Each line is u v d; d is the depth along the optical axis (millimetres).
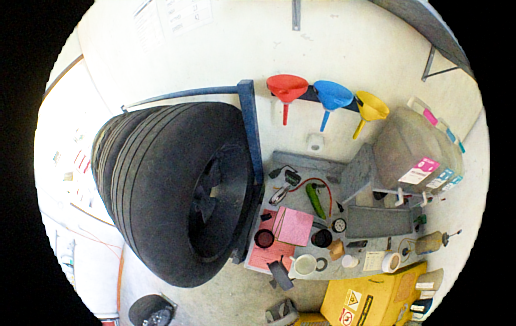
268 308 768
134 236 121
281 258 433
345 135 502
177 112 218
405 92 231
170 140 172
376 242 420
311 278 392
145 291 651
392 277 244
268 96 468
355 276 347
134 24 165
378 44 174
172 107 254
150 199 135
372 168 381
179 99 570
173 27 247
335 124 478
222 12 221
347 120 441
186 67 410
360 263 381
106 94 595
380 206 529
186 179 198
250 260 466
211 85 475
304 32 245
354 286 494
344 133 496
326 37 236
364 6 99
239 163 572
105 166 177
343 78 321
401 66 177
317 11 177
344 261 388
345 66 286
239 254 535
